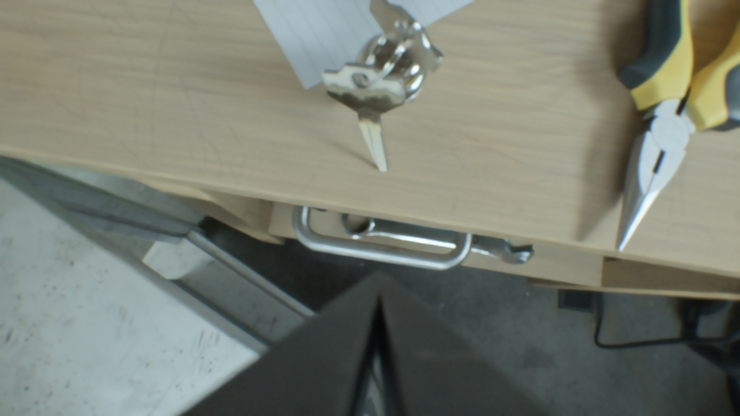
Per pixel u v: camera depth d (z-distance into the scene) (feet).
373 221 2.593
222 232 3.590
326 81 0.617
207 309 1.283
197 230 3.289
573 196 0.725
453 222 0.709
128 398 1.111
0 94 0.686
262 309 3.065
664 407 3.652
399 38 0.556
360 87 0.607
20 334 1.112
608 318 3.706
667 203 0.734
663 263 0.767
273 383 0.189
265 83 0.714
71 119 0.689
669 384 3.676
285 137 0.707
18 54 0.695
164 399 1.116
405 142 0.718
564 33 0.757
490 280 3.681
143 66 0.705
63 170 3.566
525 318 3.664
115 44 0.706
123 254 1.257
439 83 0.732
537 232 0.715
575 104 0.743
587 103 0.745
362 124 0.650
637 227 0.726
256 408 0.174
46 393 1.100
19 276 1.127
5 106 0.685
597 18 0.764
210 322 1.148
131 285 1.142
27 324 1.116
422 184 0.712
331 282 3.599
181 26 0.716
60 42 0.701
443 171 0.716
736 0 0.785
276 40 0.723
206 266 3.074
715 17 0.779
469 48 0.743
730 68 0.701
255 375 0.193
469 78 0.737
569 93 0.745
